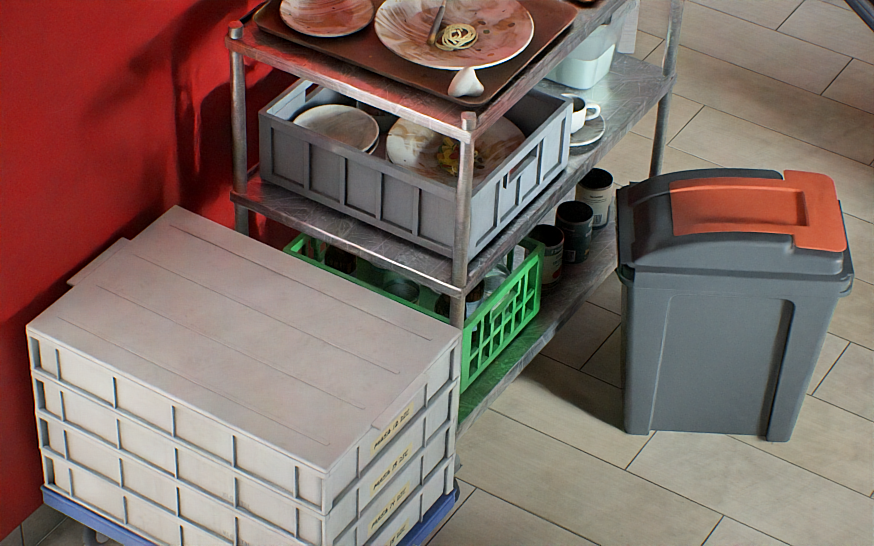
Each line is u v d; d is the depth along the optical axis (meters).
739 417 4.011
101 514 3.576
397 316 3.441
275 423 3.231
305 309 3.446
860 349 4.259
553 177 3.739
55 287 3.489
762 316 3.826
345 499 3.258
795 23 5.220
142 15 3.410
